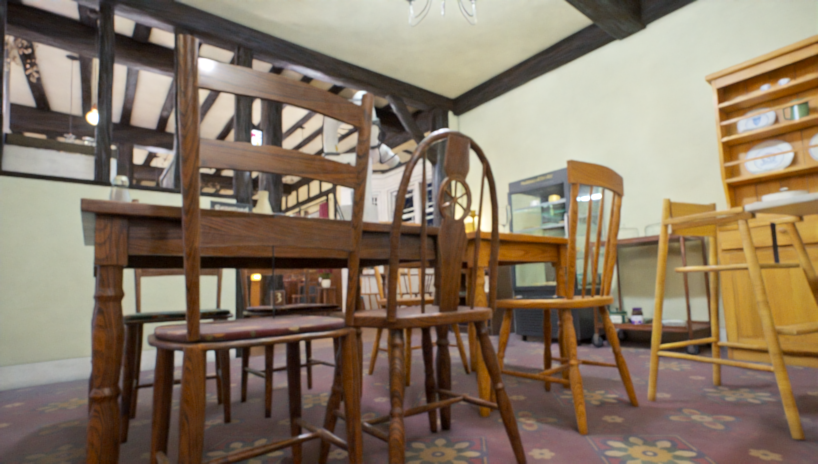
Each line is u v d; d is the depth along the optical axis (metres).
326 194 8.004
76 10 3.550
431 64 4.320
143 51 3.941
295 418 1.152
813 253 2.252
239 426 1.613
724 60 2.998
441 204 1.065
